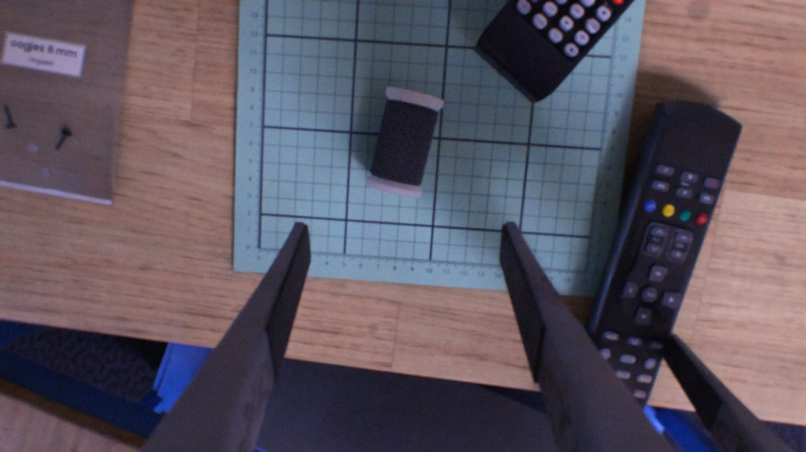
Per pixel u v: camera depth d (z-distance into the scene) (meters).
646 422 0.104
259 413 0.127
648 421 0.104
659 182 0.277
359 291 0.316
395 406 1.018
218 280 0.318
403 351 0.321
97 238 0.316
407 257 0.309
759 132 0.296
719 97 0.294
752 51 0.290
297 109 0.299
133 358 1.286
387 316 0.318
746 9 0.287
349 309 0.318
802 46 0.289
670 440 1.277
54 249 0.318
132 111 0.305
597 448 0.099
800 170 0.298
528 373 0.320
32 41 0.296
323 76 0.296
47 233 0.317
